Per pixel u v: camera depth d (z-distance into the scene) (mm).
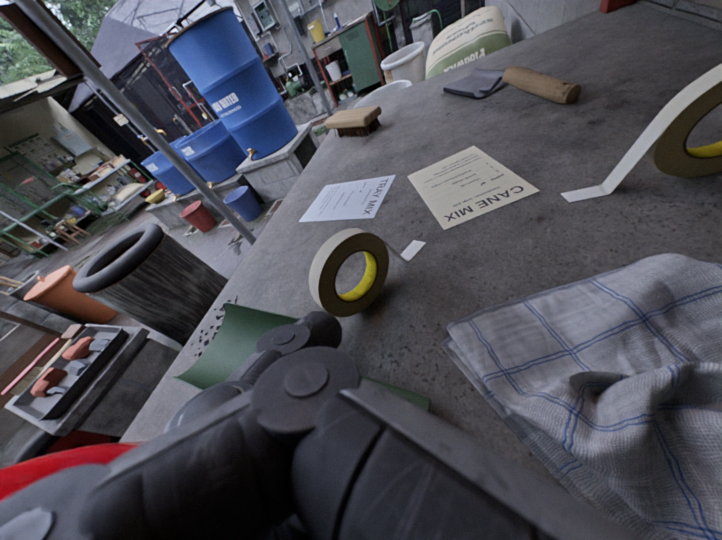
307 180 538
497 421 157
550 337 173
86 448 151
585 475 128
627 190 226
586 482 126
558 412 126
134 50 5058
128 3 6316
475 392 171
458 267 243
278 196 2635
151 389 1188
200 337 327
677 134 189
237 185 2567
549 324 179
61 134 6112
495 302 206
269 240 429
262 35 4127
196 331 341
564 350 166
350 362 57
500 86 459
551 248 218
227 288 382
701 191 201
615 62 368
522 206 261
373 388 50
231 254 2250
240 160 2659
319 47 3721
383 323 235
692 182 208
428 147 423
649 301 154
